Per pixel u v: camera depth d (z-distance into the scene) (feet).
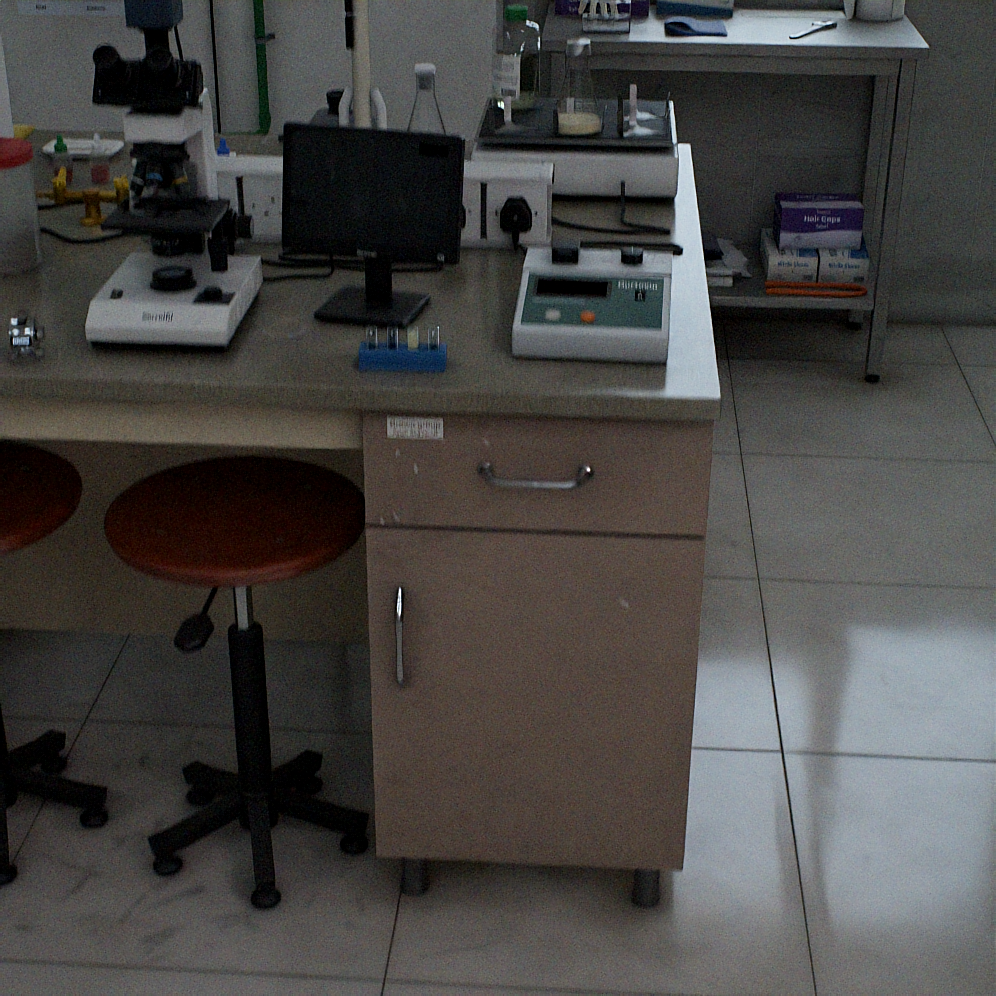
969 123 14.663
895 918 8.198
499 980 7.800
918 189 14.951
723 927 8.133
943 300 15.389
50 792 8.718
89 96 14.227
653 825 7.865
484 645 7.492
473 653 7.514
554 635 7.444
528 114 9.533
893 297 15.409
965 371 14.449
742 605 10.881
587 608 7.371
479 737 7.713
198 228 7.064
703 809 8.961
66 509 7.879
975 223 15.052
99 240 8.533
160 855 8.402
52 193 8.771
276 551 7.496
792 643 10.467
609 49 13.061
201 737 9.527
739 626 10.646
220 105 14.184
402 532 7.267
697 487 7.074
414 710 7.671
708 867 8.534
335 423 7.185
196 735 9.544
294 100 14.122
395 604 7.366
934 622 10.704
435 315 7.620
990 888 8.401
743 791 9.105
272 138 10.360
